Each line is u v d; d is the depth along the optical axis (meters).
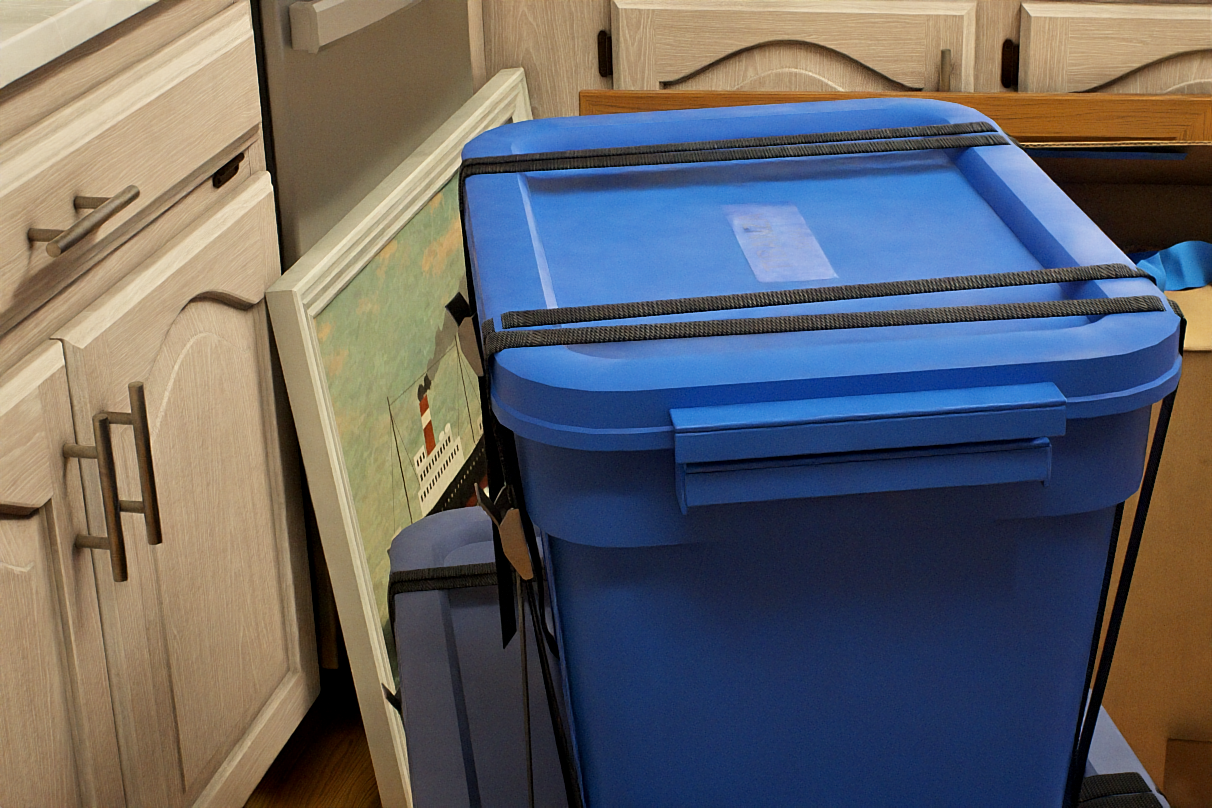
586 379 1.195
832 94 2.591
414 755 1.592
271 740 2.128
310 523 2.240
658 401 1.192
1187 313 2.128
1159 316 1.251
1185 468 2.077
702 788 1.337
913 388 1.204
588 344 1.291
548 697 1.360
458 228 2.533
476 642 1.773
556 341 1.244
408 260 2.371
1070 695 1.345
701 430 1.174
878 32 2.621
